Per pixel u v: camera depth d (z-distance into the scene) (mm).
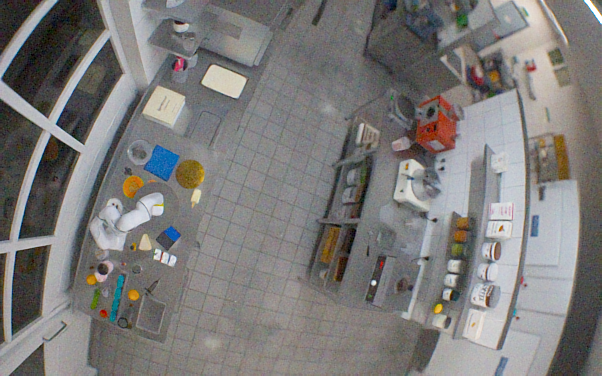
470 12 2110
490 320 1209
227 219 2528
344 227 2372
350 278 1941
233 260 2510
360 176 2614
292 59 2958
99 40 801
